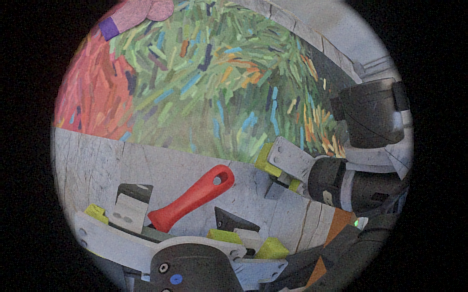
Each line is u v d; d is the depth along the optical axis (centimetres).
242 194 25.0
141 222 8.9
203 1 25.6
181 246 7.9
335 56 42.1
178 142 22.1
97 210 8.3
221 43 26.1
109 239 6.8
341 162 12.9
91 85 17.3
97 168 17.3
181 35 23.4
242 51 27.5
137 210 9.8
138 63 20.5
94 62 17.4
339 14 30.2
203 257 7.4
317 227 31.2
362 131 9.2
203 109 23.9
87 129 16.9
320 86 35.3
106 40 17.7
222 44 26.1
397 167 6.2
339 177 12.8
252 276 10.4
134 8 19.2
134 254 7.4
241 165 25.4
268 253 11.4
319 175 15.7
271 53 30.2
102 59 18.0
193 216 21.9
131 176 19.2
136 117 20.1
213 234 10.1
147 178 20.1
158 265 6.7
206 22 25.4
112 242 6.8
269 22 31.6
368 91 7.9
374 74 43.0
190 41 23.9
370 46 36.5
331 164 13.7
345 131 38.0
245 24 28.7
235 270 9.7
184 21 23.7
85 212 7.2
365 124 8.8
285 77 30.8
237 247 9.4
